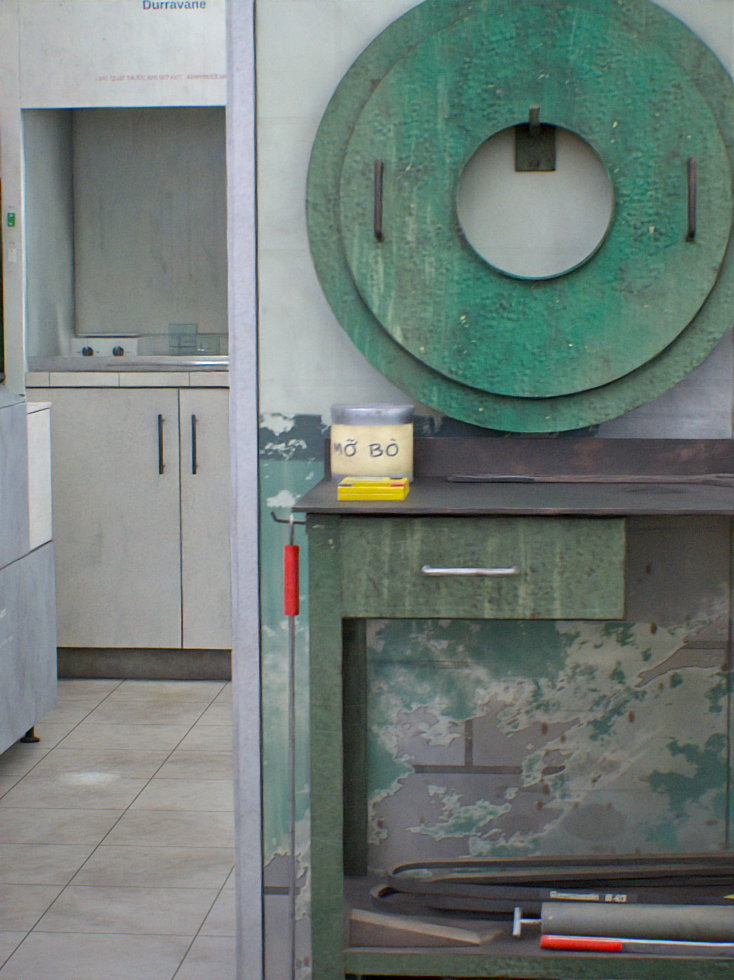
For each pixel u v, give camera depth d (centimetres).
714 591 342.3
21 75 624.4
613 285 331.6
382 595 302.9
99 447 633.2
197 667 640.9
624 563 299.8
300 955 353.6
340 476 330.2
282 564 347.6
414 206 333.9
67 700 610.4
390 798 349.8
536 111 327.6
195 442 626.5
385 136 334.1
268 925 353.6
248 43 339.7
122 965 379.3
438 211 333.6
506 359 333.1
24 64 624.0
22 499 525.2
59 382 632.1
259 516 348.8
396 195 334.1
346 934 316.3
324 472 341.9
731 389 339.1
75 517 635.7
